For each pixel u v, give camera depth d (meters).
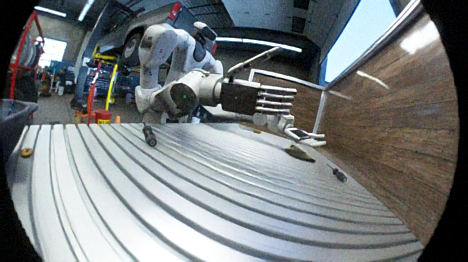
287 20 2.881
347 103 0.600
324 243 0.095
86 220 0.051
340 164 0.528
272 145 0.676
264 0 2.365
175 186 0.159
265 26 3.556
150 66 0.464
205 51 0.664
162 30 0.377
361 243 0.076
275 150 0.569
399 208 0.105
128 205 0.097
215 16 4.282
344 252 0.072
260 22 3.414
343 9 1.270
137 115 3.979
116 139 0.217
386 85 0.256
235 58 6.293
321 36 2.684
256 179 0.247
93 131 0.203
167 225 0.094
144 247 0.062
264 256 0.087
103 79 5.205
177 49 0.531
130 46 2.279
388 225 0.088
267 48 5.756
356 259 0.055
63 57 2.716
